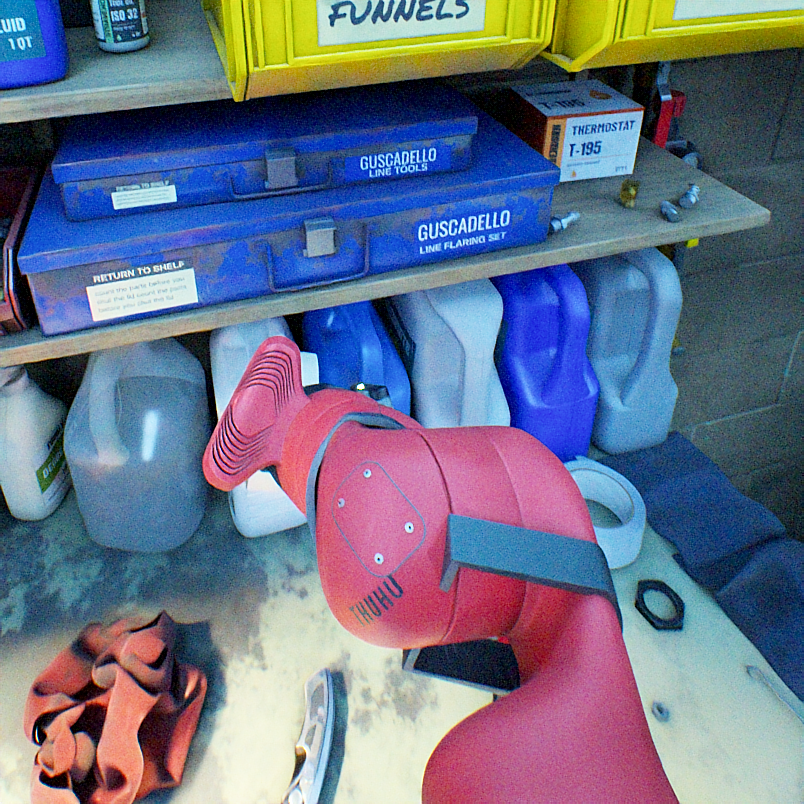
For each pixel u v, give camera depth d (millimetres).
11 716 623
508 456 241
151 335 538
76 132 558
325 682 630
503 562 205
